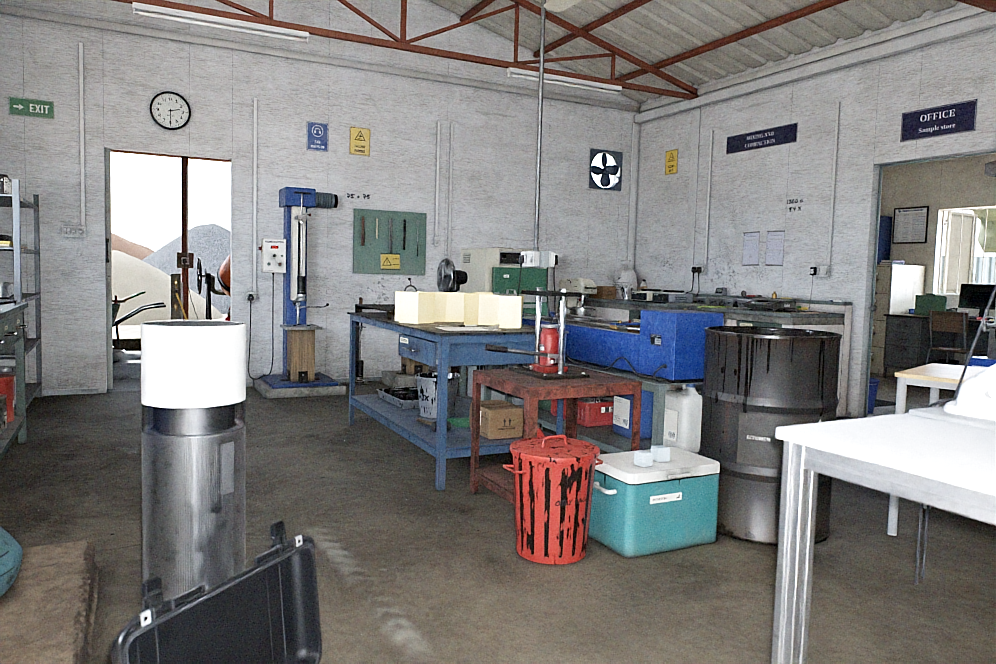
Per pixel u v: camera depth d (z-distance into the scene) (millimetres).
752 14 6012
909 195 9043
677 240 7900
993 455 1179
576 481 2769
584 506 2815
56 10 5813
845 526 3327
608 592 2565
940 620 2422
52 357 5980
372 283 7161
